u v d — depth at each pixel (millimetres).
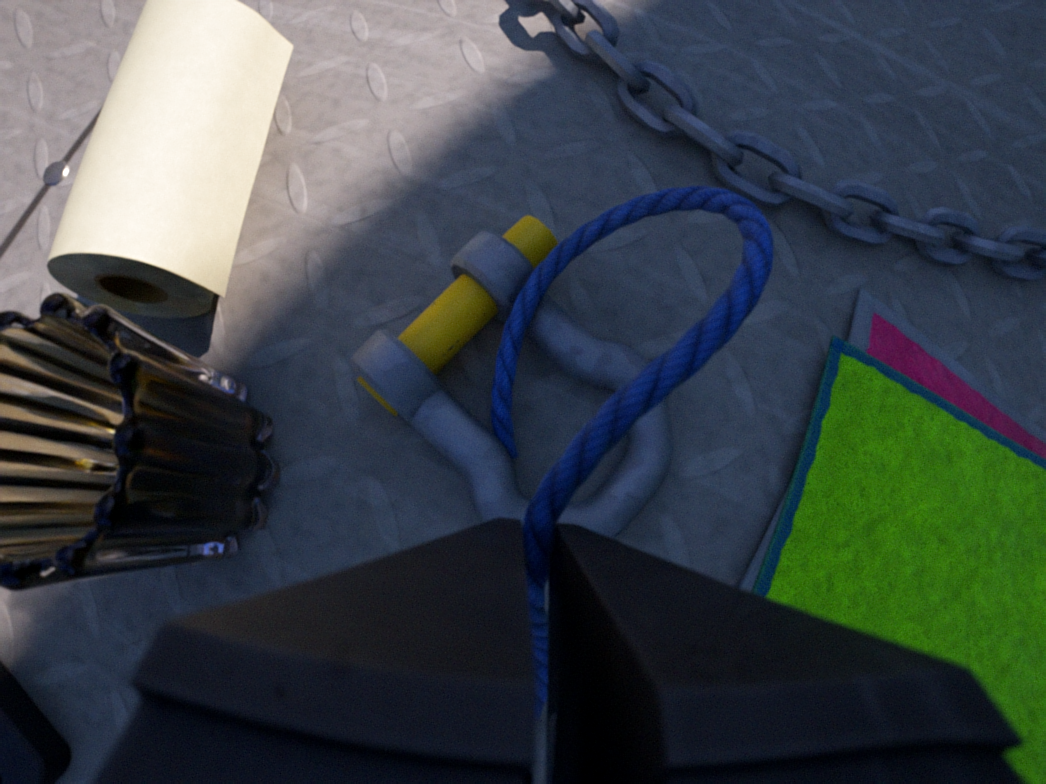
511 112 213
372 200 203
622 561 75
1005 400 197
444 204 204
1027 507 177
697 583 62
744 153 214
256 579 174
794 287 202
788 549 172
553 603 101
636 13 230
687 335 98
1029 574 171
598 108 215
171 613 170
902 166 219
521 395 190
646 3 232
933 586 170
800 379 195
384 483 183
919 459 179
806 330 199
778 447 189
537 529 107
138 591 171
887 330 195
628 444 178
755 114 219
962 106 231
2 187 202
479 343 193
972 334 203
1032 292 209
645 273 201
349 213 202
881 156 219
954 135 226
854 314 196
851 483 177
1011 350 202
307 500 180
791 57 229
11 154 206
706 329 97
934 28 242
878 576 171
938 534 174
